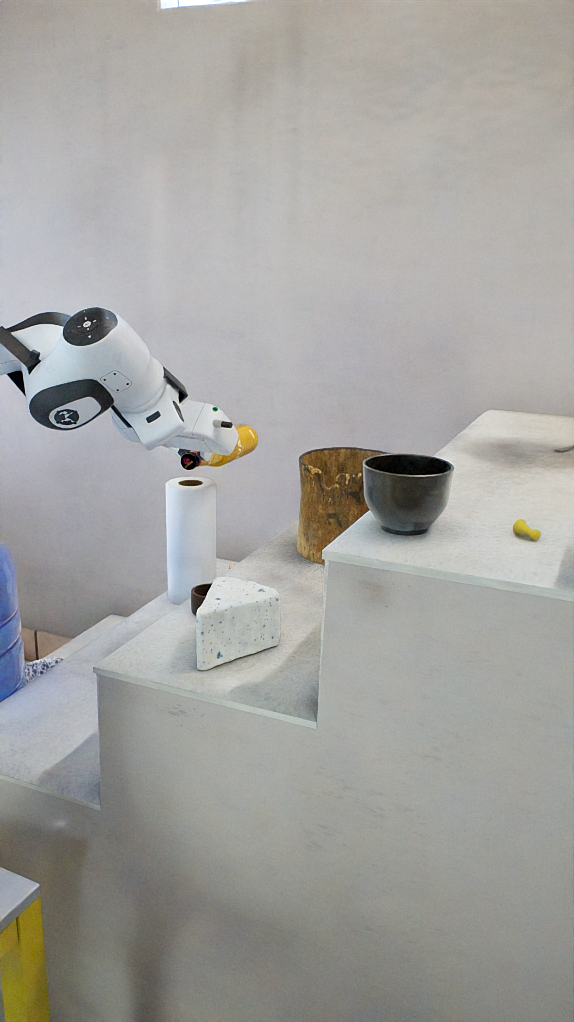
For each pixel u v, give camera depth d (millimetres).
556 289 1359
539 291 1371
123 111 1580
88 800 992
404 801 816
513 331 1403
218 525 1734
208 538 1484
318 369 1558
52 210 1697
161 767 931
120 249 1659
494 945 818
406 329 1474
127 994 1053
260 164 1501
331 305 1516
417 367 1483
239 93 1483
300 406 1592
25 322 1183
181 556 1480
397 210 1427
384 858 843
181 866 958
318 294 1521
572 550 770
